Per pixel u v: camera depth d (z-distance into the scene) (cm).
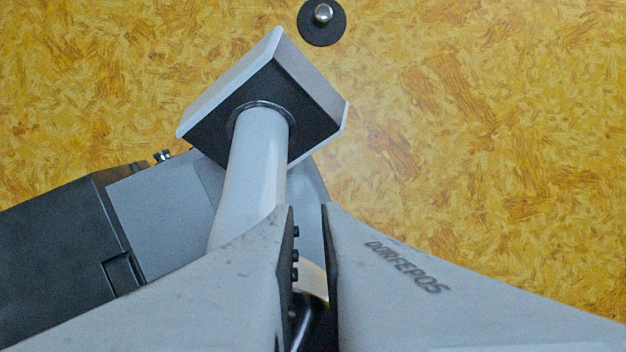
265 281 5.7
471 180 48.9
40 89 46.8
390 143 48.5
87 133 46.9
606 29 50.1
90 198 31.0
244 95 20.1
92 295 30.8
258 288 5.5
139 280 32.3
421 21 49.0
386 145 48.5
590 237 49.5
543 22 49.7
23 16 46.8
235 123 21.4
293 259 8.7
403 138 48.6
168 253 32.6
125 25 47.4
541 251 49.1
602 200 49.6
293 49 20.3
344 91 48.4
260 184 16.6
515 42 49.5
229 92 20.0
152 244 32.6
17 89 46.6
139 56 47.4
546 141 49.5
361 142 48.4
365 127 48.4
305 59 20.9
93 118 47.0
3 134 46.5
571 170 49.5
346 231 7.8
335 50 48.5
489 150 49.1
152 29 47.5
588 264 49.4
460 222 48.7
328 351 8.1
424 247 48.5
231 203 15.6
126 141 47.1
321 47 48.4
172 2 47.7
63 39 47.0
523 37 49.6
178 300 5.2
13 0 46.8
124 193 32.6
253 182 16.6
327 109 21.3
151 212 32.7
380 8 48.8
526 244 49.1
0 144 46.4
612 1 50.2
